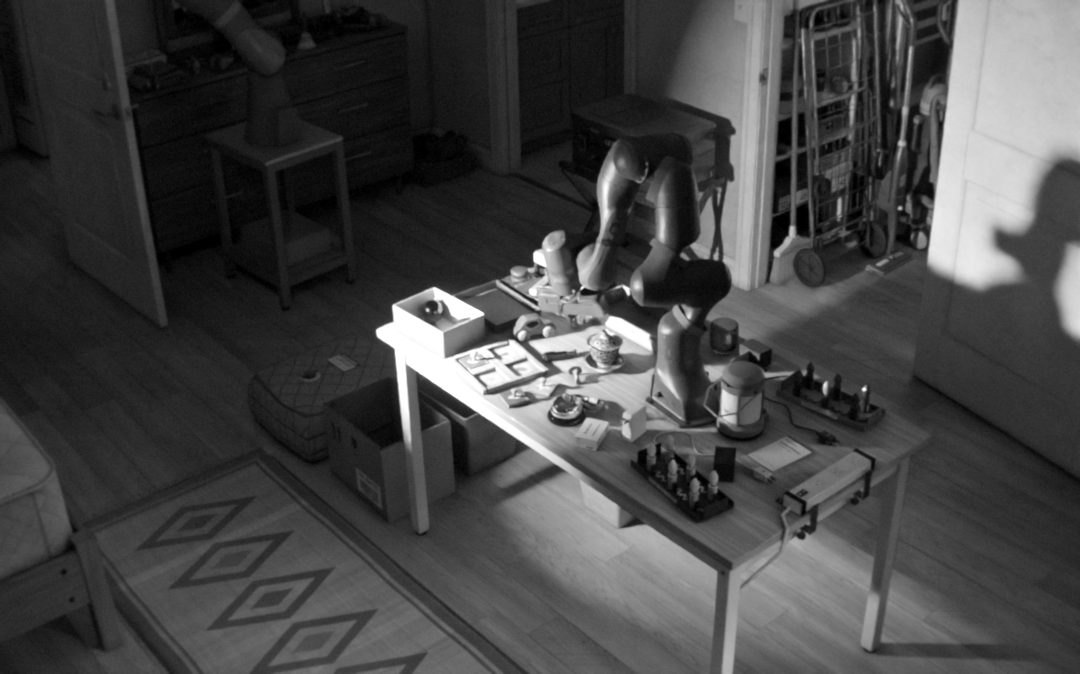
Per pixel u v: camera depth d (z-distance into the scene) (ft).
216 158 17.709
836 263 18.767
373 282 18.452
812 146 17.947
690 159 10.722
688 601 12.525
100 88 16.062
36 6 16.841
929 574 12.772
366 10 20.091
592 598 12.589
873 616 11.587
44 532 11.152
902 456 10.414
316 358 15.295
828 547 13.189
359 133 19.918
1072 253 13.288
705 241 18.426
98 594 11.621
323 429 14.438
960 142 14.240
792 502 9.744
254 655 11.903
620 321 12.060
